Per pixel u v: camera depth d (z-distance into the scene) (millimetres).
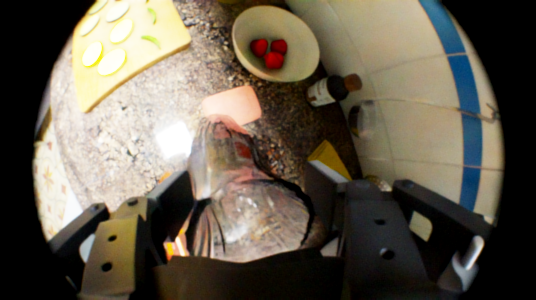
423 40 151
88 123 186
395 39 197
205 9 250
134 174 237
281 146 344
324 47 344
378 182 356
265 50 288
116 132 217
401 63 219
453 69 129
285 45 295
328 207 68
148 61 209
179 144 268
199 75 269
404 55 203
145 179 246
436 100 192
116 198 222
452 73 135
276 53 290
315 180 83
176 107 259
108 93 193
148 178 249
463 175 184
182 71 255
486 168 123
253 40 278
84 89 157
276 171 344
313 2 274
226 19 272
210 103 257
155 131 248
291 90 344
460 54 98
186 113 268
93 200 199
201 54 265
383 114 317
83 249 227
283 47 295
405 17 149
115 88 199
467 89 120
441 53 134
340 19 261
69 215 253
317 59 291
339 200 61
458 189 202
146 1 169
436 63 155
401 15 153
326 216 70
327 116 388
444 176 232
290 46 319
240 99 276
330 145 372
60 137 150
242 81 302
